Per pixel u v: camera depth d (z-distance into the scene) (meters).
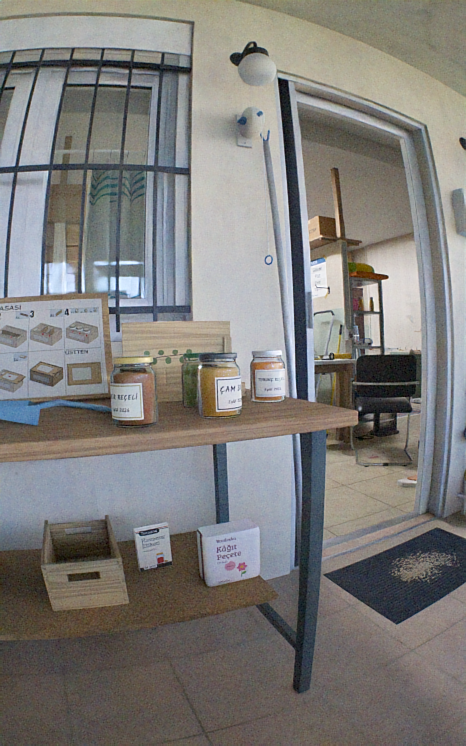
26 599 0.844
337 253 3.898
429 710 0.687
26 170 1.076
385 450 3.377
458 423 1.881
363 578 1.430
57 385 0.980
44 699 0.752
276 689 0.875
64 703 0.755
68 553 1.089
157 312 1.291
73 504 1.206
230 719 0.760
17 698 0.726
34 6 0.933
